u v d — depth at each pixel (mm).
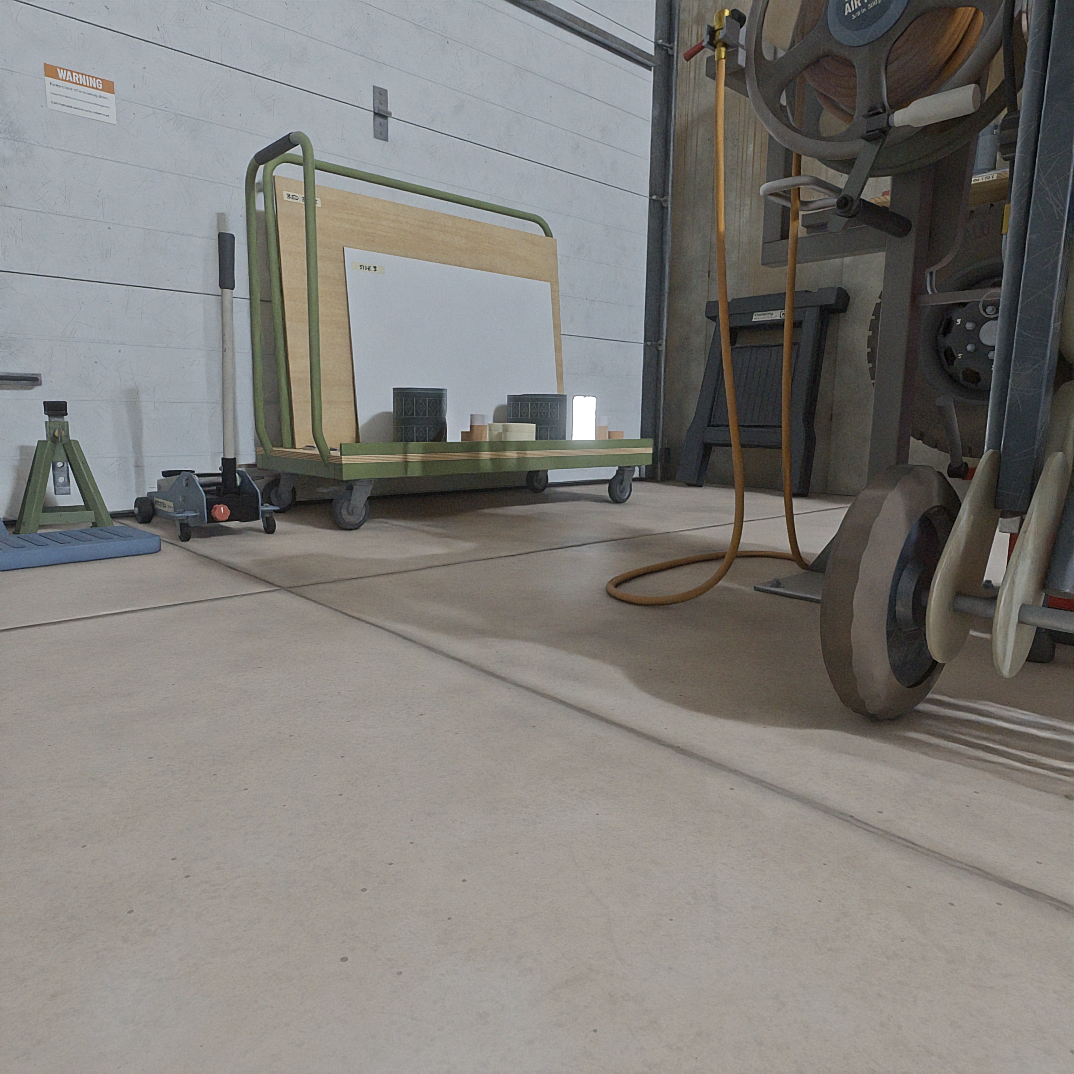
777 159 1395
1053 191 673
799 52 1170
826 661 690
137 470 2064
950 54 1076
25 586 1259
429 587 1294
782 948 424
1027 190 728
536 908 456
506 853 512
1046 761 663
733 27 1192
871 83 1096
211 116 2077
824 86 1159
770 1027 369
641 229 3275
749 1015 376
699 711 765
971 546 717
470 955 415
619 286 3228
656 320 3421
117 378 2004
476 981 396
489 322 2571
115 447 2021
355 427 2260
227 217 2137
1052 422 766
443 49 2526
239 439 2238
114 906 452
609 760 653
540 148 2851
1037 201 682
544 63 2814
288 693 798
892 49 1085
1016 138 778
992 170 2320
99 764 632
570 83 2909
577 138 2967
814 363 2879
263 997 383
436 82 2523
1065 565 675
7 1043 353
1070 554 676
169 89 2000
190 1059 346
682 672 881
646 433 3464
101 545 1487
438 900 462
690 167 3362
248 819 550
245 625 1049
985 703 798
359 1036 360
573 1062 347
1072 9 655
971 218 2325
